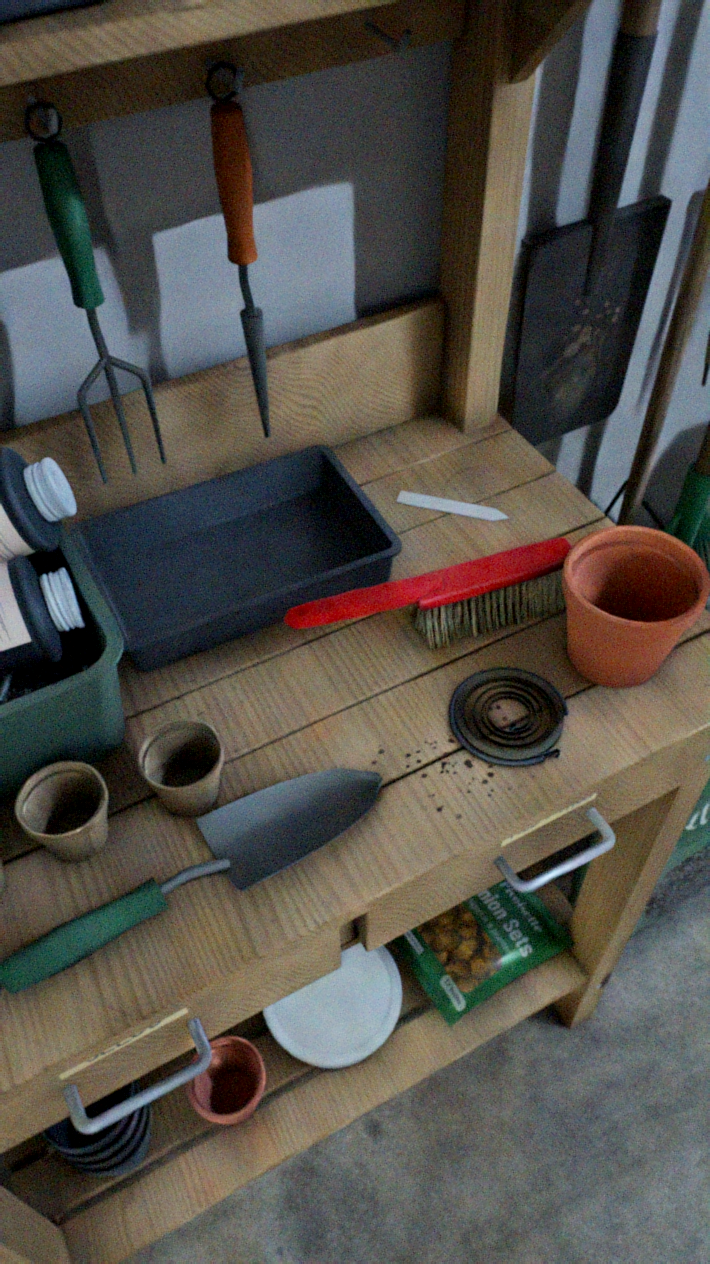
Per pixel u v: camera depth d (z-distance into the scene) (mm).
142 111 749
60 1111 755
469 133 879
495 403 1094
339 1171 1429
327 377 1015
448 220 963
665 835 1069
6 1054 673
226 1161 1244
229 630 892
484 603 921
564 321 1117
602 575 873
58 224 739
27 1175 1240
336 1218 1391
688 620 780
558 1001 1539
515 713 849
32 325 873
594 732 835
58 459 925
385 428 1108
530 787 801
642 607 886
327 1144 1452
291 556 977
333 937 786
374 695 868
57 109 719
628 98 937
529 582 899
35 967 685
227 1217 1395
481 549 981
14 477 751
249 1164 1241
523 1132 1457
